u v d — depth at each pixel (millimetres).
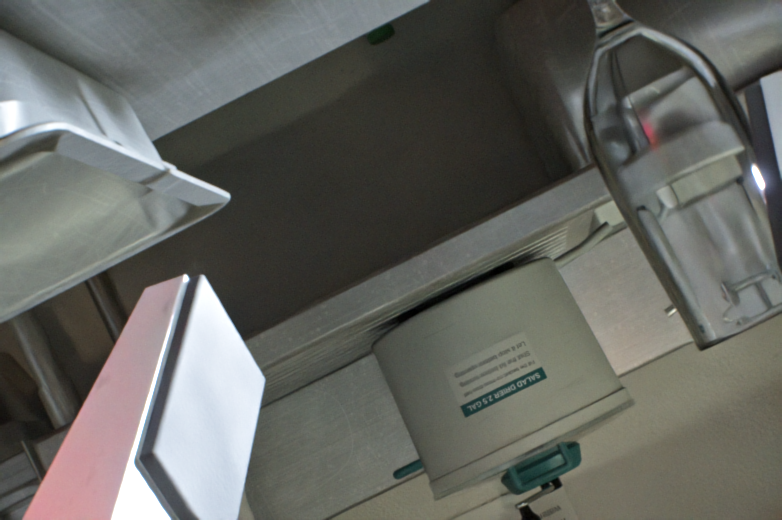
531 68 2394
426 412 2544
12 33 645
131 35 713
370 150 3062
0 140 539
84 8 656
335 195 3066
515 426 2483
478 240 2293
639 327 2955
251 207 3077
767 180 165
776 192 163
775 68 2357
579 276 2963
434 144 3054
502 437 2486
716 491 3016
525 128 3042
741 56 2360
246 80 865
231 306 3079
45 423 2925
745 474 3012
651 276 2954
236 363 199
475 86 3049
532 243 2451
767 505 3009
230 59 816
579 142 2381
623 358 2957
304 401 2996
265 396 2834
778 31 2357
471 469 2509
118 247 791
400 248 3057
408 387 2559
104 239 792
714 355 3017
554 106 2388
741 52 2360
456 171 3051
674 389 3022
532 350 2497
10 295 797
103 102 708
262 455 3001
